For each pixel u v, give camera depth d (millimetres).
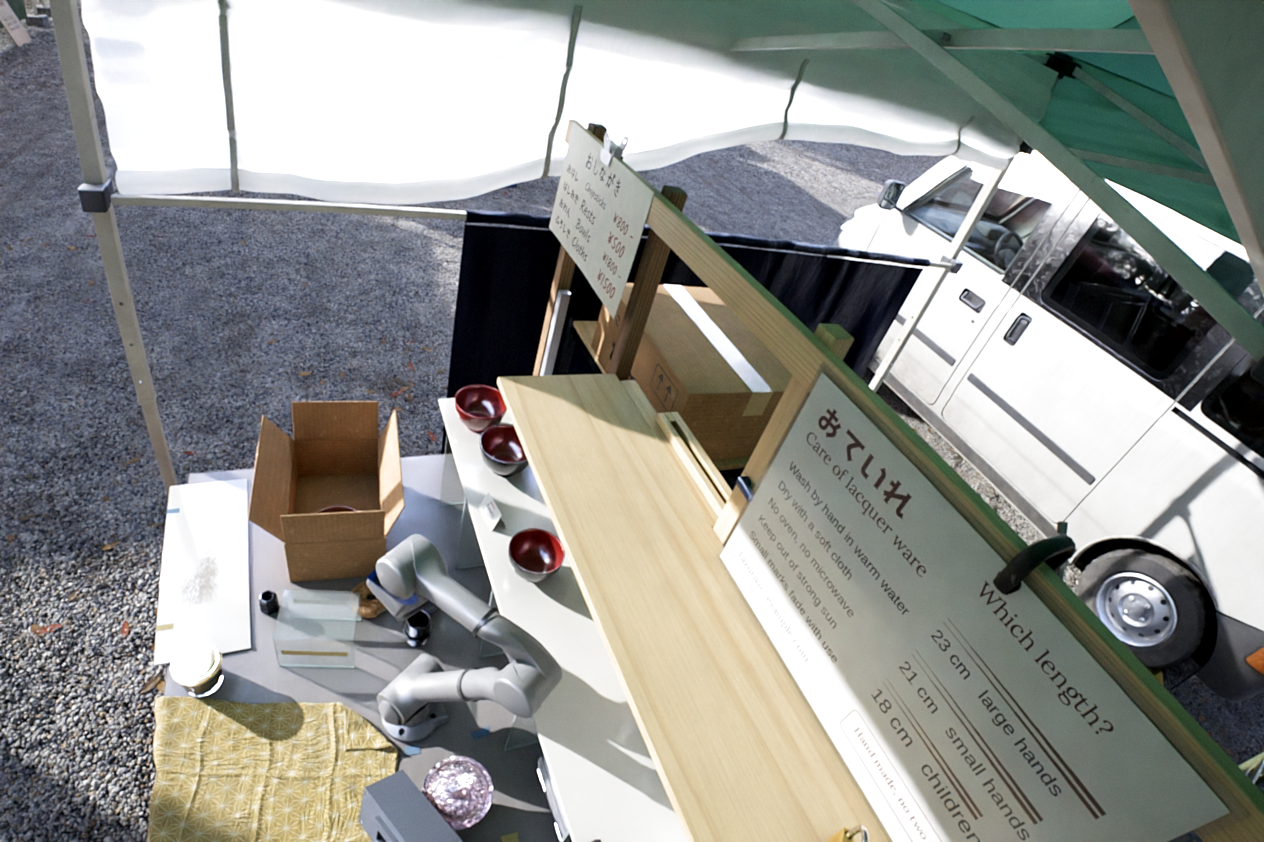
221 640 1092
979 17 1461
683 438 951
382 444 1404
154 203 1033
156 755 920
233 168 1033
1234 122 148
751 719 614
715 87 1269
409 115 1094
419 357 3033
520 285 1461
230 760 946
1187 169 1403
